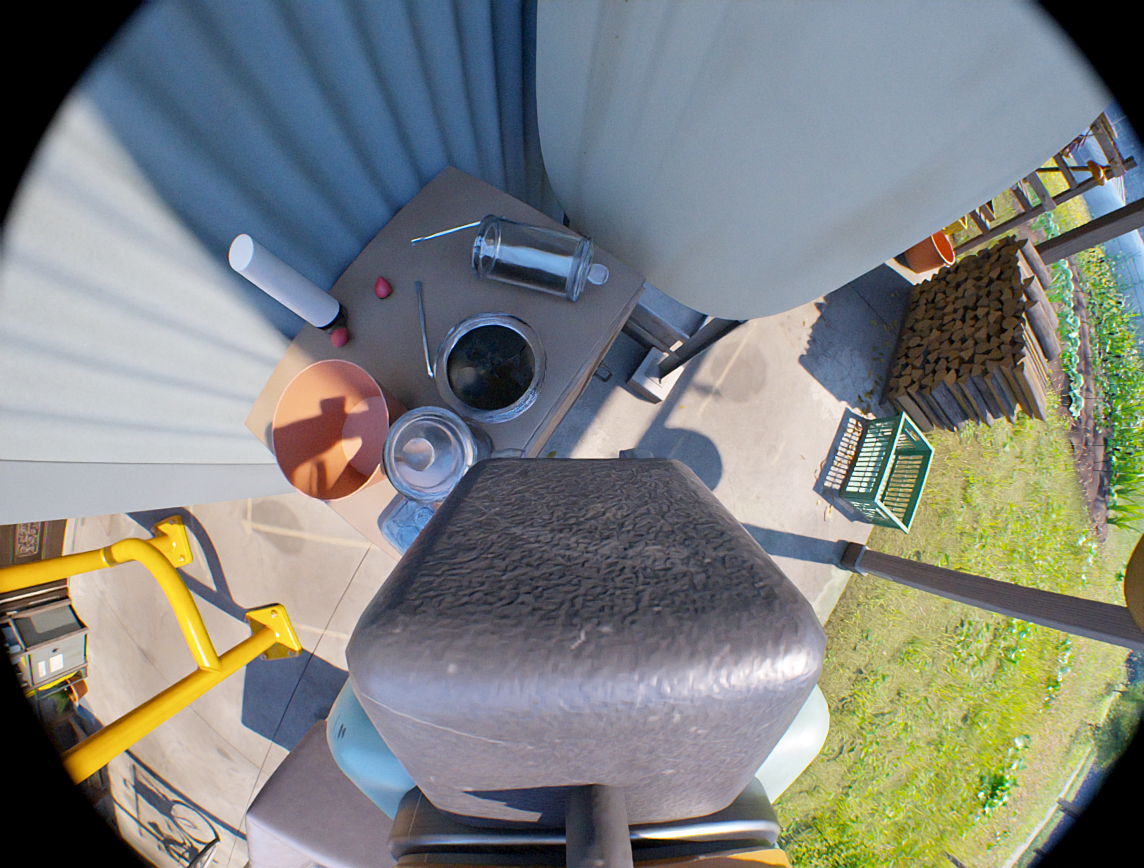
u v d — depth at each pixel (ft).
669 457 4.107
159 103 0.252
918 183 0.627
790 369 4.462
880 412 4.691
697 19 0.569
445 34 0.788
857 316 4.780
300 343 1.202
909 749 4.674
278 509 3.381
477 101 1.250
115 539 2.718
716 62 0.669
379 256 1.279
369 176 1.063
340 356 1.227
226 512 3.236
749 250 1.323
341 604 3.411
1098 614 0.921
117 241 0.367
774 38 0.520
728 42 0.594
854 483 4.462
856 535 4.446
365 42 0.601
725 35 0.578
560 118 1.189
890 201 0.739
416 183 1.315
